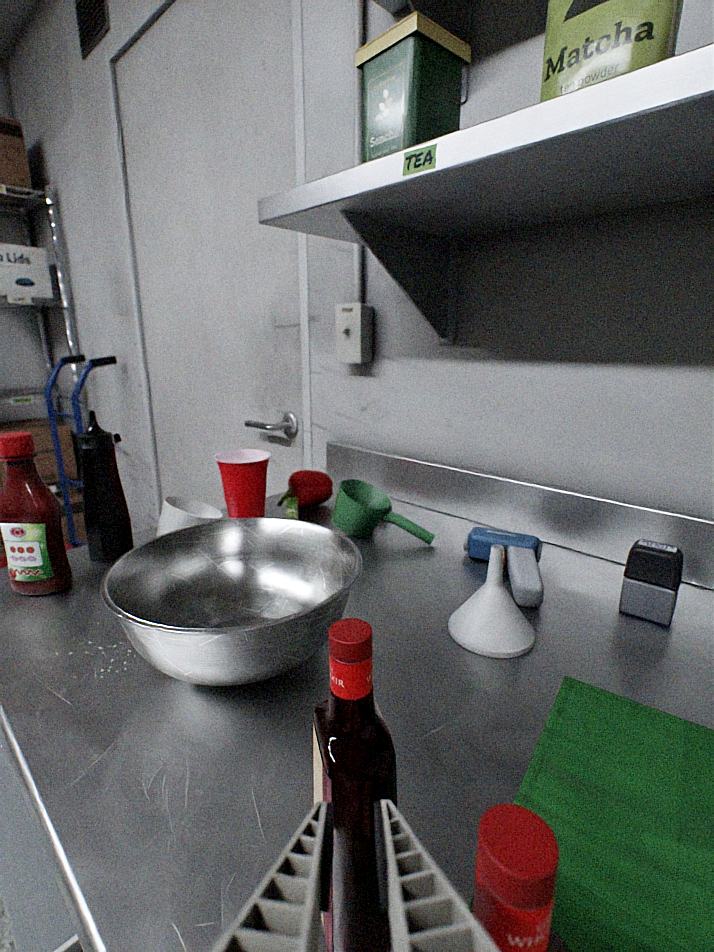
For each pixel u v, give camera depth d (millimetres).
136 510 2064
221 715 405
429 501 901
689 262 586
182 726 394
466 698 425
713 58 326
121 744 376
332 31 891
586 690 433
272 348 1216
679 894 273
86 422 2316
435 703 419
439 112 580
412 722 398
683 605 575
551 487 734
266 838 305
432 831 309
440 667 465
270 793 335
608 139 404
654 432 646
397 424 957
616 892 273
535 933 121
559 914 263
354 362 950
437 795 334
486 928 126
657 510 637
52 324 2405
